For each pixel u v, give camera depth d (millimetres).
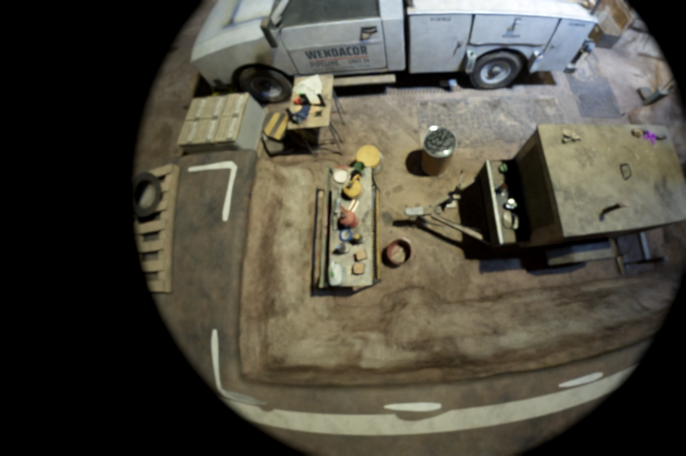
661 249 3178
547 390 1593
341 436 1496
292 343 2340
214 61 2993
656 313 2205
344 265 2392
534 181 2353
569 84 4154
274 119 3546
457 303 3001
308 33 2836
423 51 3216
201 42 2840
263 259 2270
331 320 2805
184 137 3133
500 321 2676
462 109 3946
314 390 1613
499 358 2083
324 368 2045
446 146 3001
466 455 1448
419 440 1496
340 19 2736
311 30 2802
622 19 4109
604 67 4326
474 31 2947
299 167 3089
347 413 1555
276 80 3512
